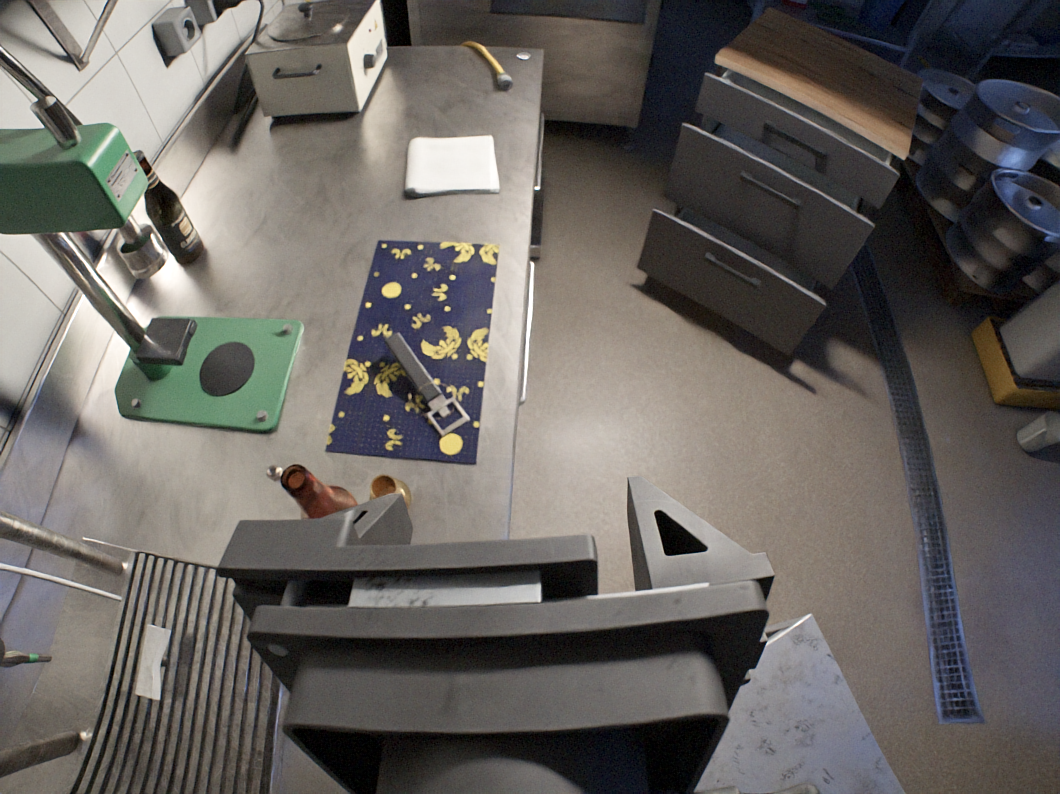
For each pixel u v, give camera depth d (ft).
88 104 2.199
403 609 0.344
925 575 5.185
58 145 1.273
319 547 0.395
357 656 0.328
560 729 0.278
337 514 0.503
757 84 4.960
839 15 9.895
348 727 0.285
